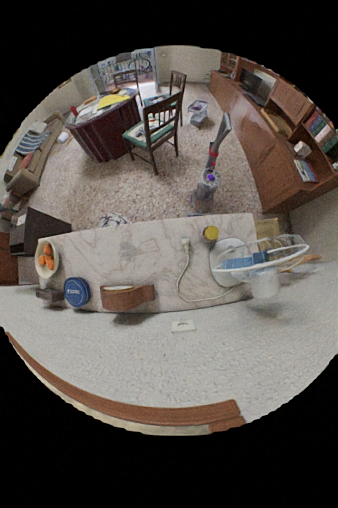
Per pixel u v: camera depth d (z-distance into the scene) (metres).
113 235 0.661
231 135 1.699
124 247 0.653
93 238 0.659
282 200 1.092
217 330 0.388
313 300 0.352
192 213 1.441
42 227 0.946
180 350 0.304
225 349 0.276
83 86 1.256
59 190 1.579
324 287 0.403
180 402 0.124
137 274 0.638
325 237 0.898
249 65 0.522
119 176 1.589
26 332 0.210
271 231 1.063
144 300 0.565
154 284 0.632
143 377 0.196
